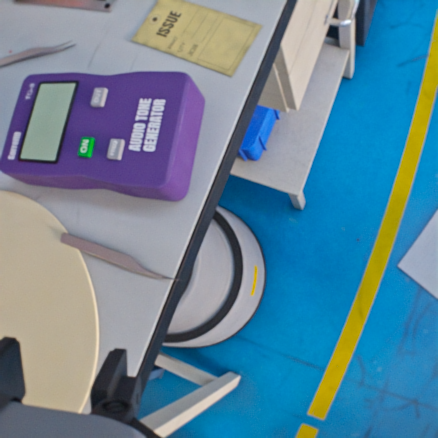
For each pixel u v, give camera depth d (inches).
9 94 18.34
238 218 50.16
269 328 48.46
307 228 49.41
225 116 15.52
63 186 15.97
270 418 46.53
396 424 42.97
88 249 15.63
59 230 16.23
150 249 15.32
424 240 45.58
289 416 46.07
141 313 14.99
